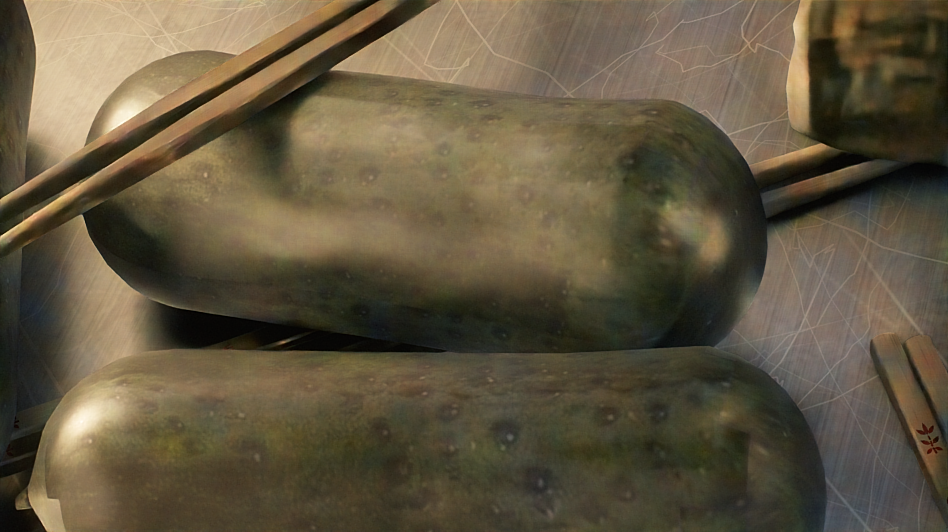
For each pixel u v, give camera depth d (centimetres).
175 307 45.4
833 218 46.7
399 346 45.5
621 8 51.2
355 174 41.9
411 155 41.7
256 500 37.7
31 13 53.1
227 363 39.0
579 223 40.2
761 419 37.3
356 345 45.2
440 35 51.2
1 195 43.6
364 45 44.9
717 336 41.4
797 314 45.2
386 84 43.4
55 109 50.9
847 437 43.2
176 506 37.9
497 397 37.7
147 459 38.0
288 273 42.8
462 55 50.7
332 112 42.7
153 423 38.2
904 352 43.8
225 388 38.4
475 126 41.6
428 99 42.5
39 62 52.0
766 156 48.0
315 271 42.5
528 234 40.6
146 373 38.9
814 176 47.5
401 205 41.6
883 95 45.9
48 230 38.3
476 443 37.4
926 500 42.1
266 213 42.5
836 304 45.2
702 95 49.3
